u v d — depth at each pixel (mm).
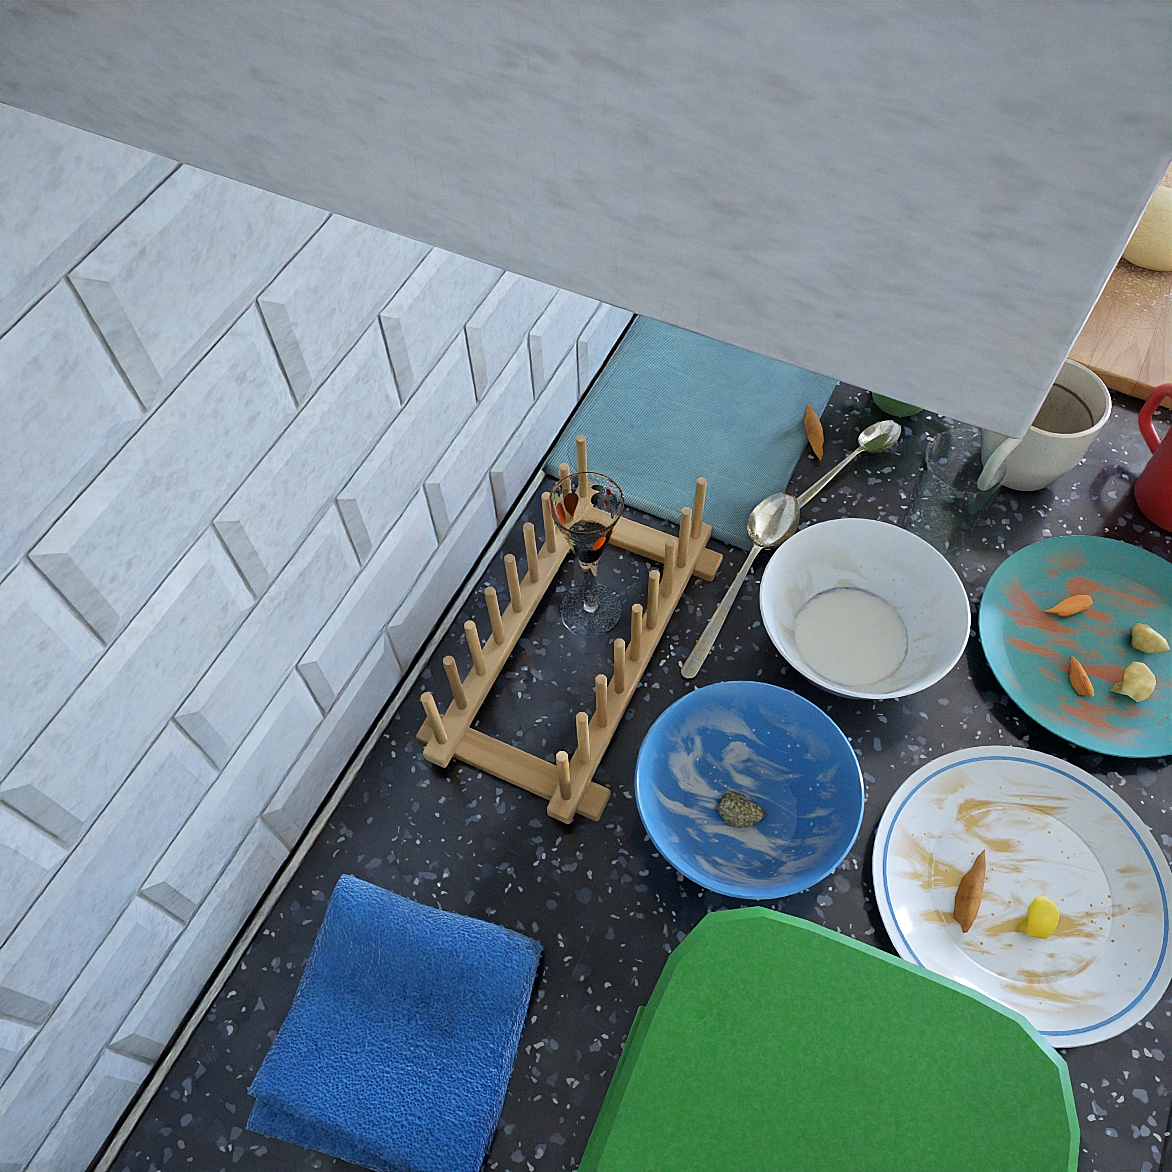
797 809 736
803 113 178
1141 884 697
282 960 699
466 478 762
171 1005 647
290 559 587
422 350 627
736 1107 453
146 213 393
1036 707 768
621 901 713
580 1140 639
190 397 453
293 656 623
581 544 713
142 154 377
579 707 789
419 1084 638
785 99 177
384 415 614
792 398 936
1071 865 711
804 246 200
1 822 445
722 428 920
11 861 457
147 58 243
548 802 751
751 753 755
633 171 204
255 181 261
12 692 419
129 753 508
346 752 749
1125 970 670
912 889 702
